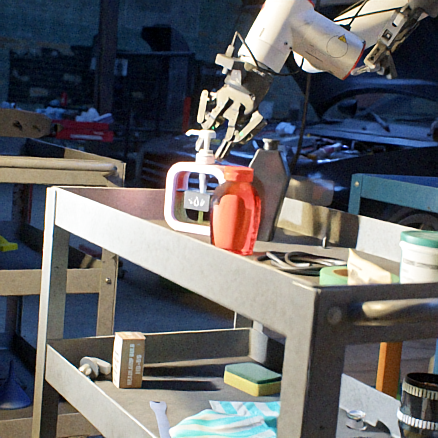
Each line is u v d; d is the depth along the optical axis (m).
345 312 0.889
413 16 1.467
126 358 1.538
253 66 1.506
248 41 1.520
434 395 1.239
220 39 11.122
